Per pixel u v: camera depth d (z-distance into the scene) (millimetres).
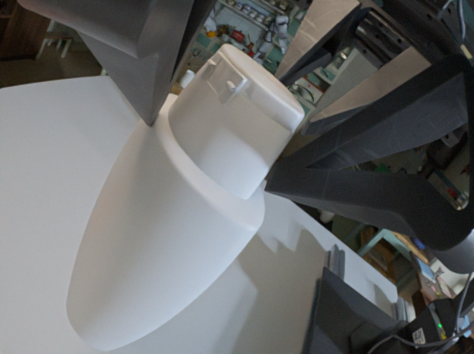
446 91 64
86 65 2981
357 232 2398
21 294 277
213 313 443
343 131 90
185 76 1645
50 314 286
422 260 1866
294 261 685
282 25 2271
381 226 77
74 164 510
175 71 78
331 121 129
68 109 620
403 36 149
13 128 464
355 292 630
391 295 828
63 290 324
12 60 2160
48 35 2408
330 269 681
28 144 465
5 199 356
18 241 327
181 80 1655
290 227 800
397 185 64
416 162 3249
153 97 65
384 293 812
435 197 54
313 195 87
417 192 58
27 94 561
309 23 134
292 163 104
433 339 382
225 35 3681
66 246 377
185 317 408
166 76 65
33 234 352
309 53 136
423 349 388
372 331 526
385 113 78
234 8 3660
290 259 682
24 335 241
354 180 76
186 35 69
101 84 805
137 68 52
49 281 319
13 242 320
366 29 185
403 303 738
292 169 102
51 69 2480
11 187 378
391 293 839
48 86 635
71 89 690
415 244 1917
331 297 565
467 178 2005
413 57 125
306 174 95
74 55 3001
